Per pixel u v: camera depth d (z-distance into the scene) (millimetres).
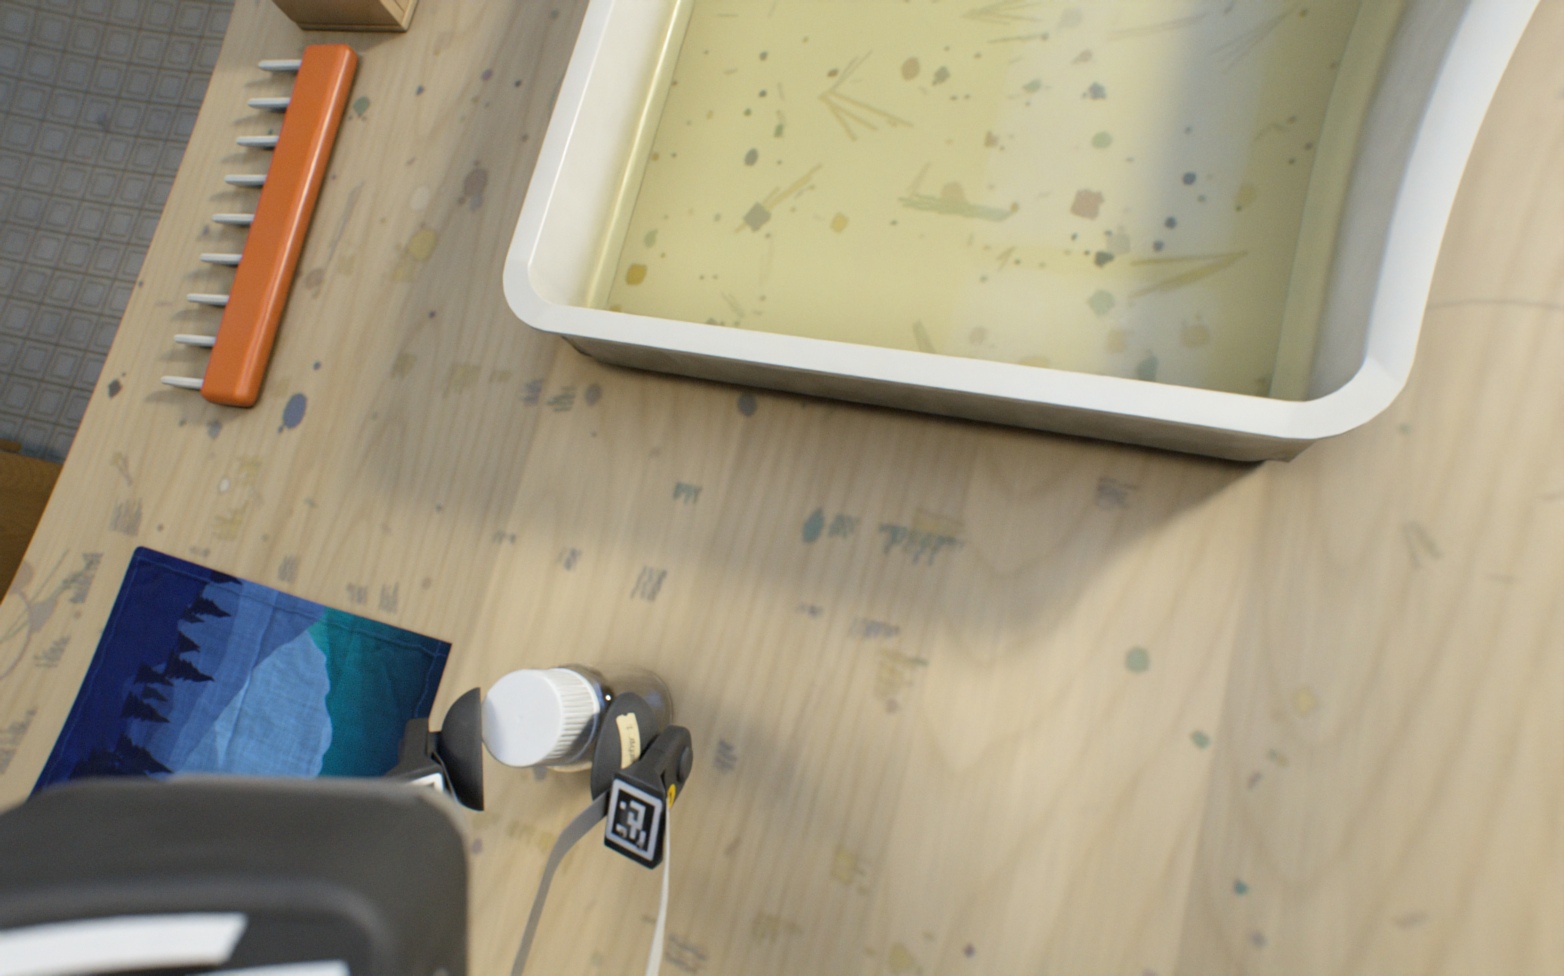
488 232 423
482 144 437
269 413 439
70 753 427
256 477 432
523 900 344
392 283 434
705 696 341
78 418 1579
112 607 442
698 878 326
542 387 394
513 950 341
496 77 444
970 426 333
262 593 414
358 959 74
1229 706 288
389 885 79
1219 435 279
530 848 348
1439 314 295
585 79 349
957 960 295
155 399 465
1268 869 275
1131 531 308
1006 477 325
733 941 317
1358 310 256
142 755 414
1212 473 305
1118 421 290
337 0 458
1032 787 300
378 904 76
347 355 432
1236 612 293
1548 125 301
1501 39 255
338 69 462
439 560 390
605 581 364
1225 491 302
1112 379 263
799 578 340
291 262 448
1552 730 265
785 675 333
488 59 448
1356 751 275
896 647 323
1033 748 302
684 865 329
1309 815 275
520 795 354
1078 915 287
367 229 447
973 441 332
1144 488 310
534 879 345
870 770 316
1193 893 279
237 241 473
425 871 85
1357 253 270
